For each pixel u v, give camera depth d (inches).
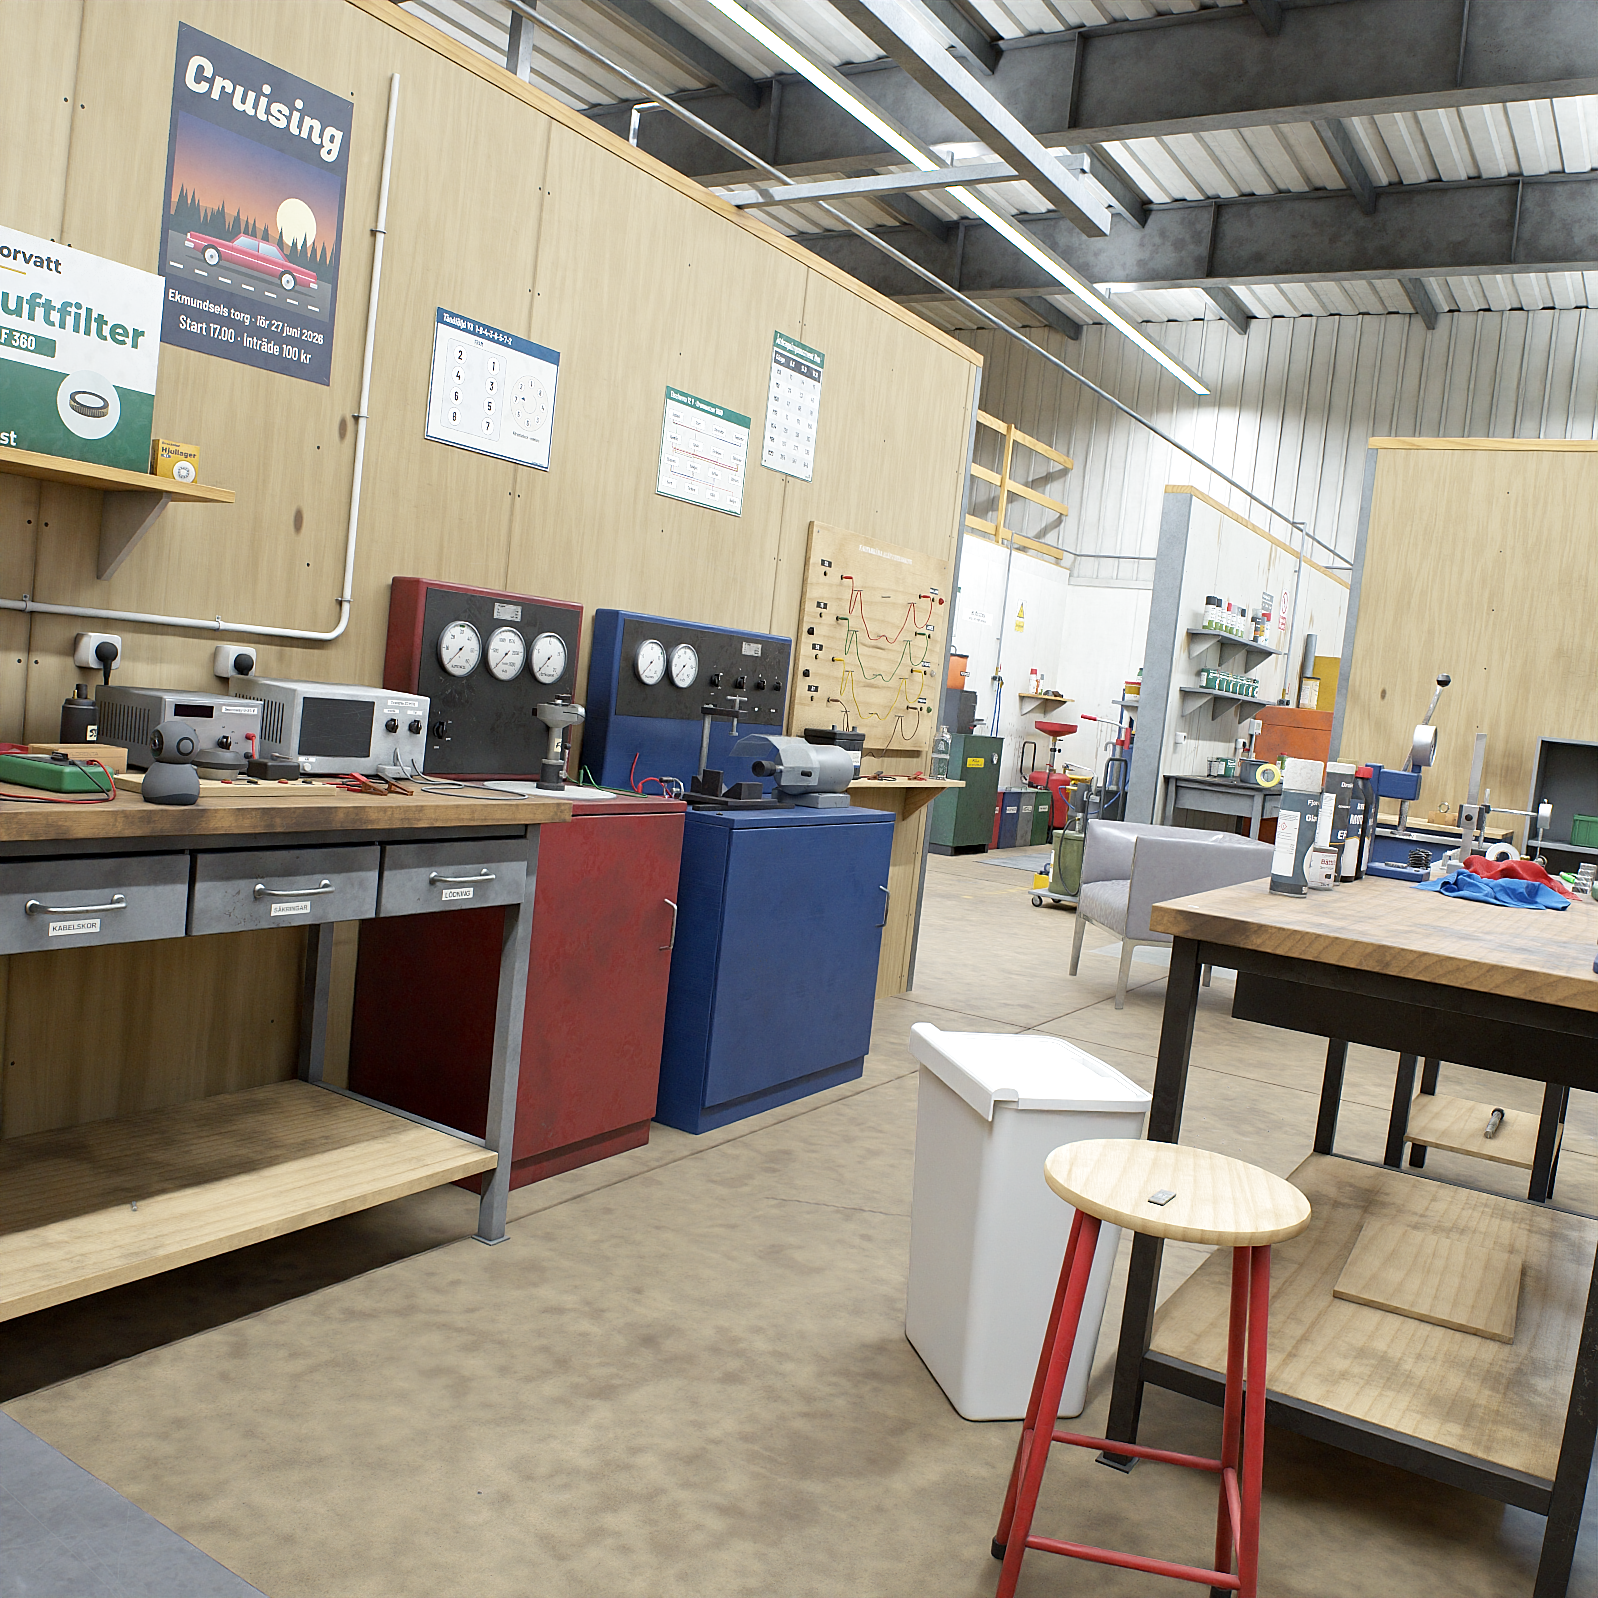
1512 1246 111.82
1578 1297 102.02
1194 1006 84.95
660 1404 88.62
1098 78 305.50
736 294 163.35
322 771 105.78
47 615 99.71
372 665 125.53
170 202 103.17
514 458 136.69
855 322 185.91
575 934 124.00
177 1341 89.26
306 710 103.88
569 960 123.76
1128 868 248.84
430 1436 81.86
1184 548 313.01
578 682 149.14
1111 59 303.87
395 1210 114.83
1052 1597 72.75
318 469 117.83
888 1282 111.33
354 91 115.48
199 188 104.99
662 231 150.84
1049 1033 205.47
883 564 198.59
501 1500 76.29
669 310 153.60
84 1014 106.11
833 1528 77.10
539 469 140.02
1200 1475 86.50
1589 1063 82.35
